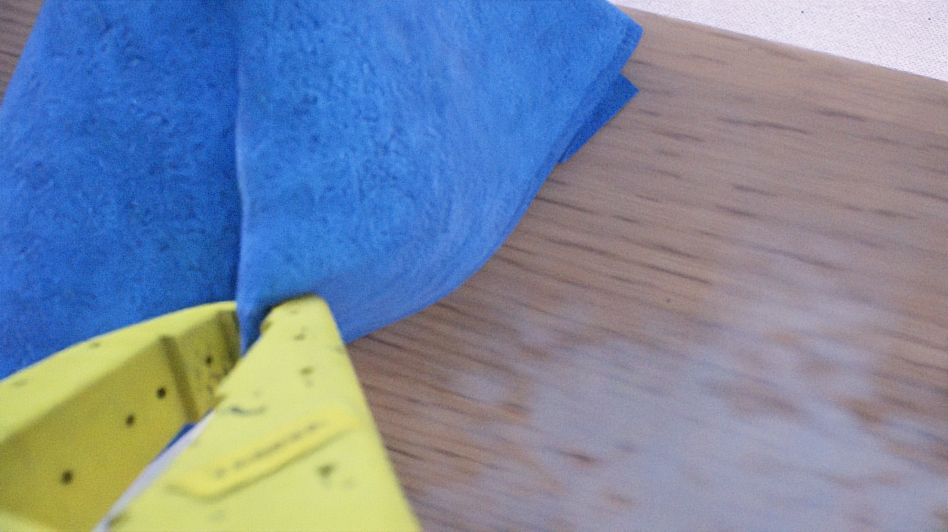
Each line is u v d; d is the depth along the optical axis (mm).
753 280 154
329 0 83
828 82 146
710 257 155
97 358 72
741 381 157
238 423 54
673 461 162
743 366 157
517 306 164
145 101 90
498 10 122
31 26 177
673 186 154
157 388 77
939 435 151
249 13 79
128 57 89
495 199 128
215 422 54
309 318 79
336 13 84
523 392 167
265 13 79
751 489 160
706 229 154
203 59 89
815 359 154
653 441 163
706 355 158
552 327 163
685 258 156
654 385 161
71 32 90
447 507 174
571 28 136
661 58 151
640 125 154
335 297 102
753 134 150
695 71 150
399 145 93
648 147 154
